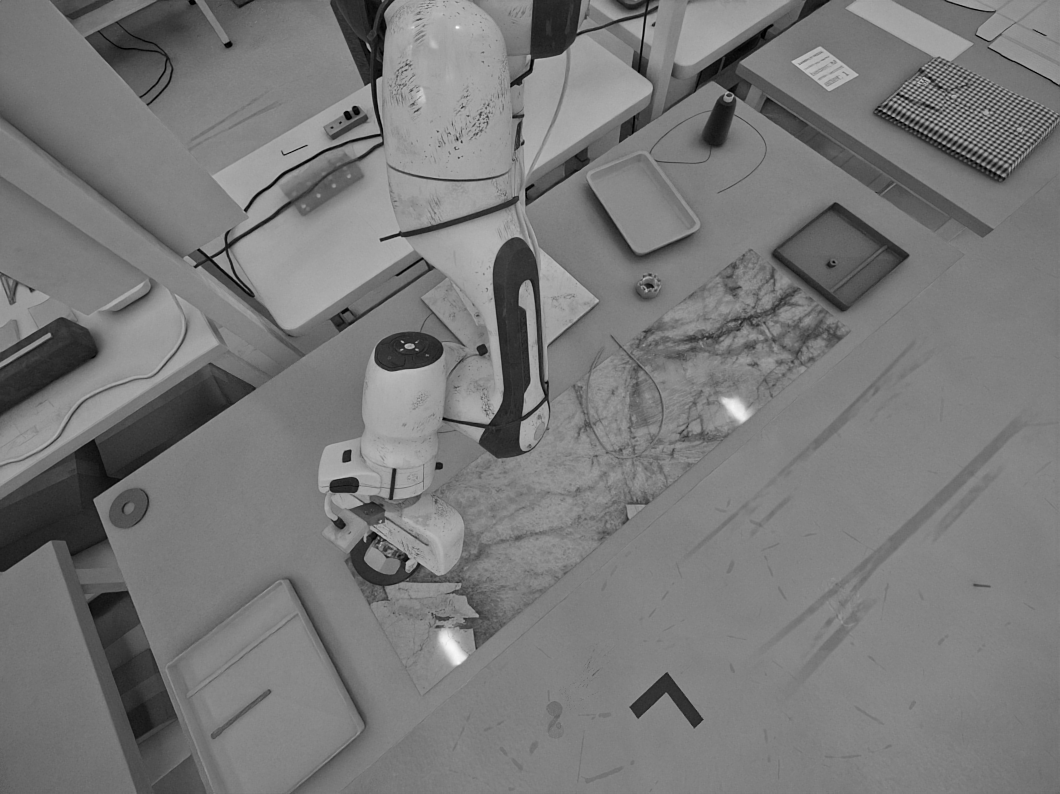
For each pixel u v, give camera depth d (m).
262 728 0.770
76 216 0.664
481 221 0.381
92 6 2.460
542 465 0.888
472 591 0.820
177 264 0.808
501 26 0.364
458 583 0.826
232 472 0.934
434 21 0.304
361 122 1.281
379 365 0.443
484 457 0.903
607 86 1.259
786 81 1.188
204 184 0.784
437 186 0.359
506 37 0.374
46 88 0.585
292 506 0.901
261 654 0.810
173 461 0.953
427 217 0.377
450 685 0.774
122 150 0.680
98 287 0.801
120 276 0.810
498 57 0.330
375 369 0.445
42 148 0.624
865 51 1.204
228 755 0.760
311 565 0.859
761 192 1.074
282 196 1.211
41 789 0.767
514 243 0.401
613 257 1.043
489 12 0.354
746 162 1.107
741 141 1.131
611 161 1.141
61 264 0.740
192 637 0.831
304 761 0.749
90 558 1.462
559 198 1.113
